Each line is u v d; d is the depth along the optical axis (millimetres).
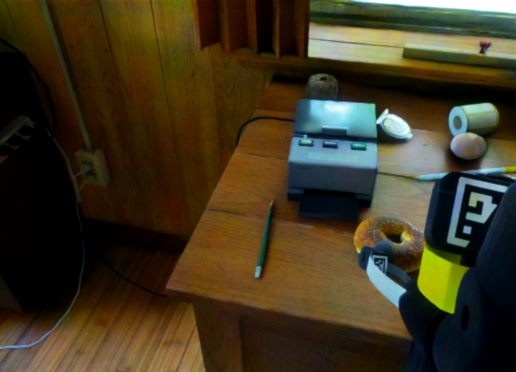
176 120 1272
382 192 754
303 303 592
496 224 167
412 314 269
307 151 699
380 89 1012
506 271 163
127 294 1495
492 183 270
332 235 682
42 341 1371
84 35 1172
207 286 614
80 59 1222
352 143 707
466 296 206
